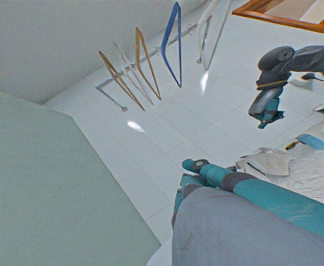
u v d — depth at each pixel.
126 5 0.818
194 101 0.746
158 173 0.638
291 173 0.280
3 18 0.603
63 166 0.482
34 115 0.614
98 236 0.362
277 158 0.303
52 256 0.260
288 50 0.231
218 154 0.606
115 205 0.514
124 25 0.912
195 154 0.631
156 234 0.543
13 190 0.303
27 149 0.427
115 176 0.686
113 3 0.775
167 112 0.762
